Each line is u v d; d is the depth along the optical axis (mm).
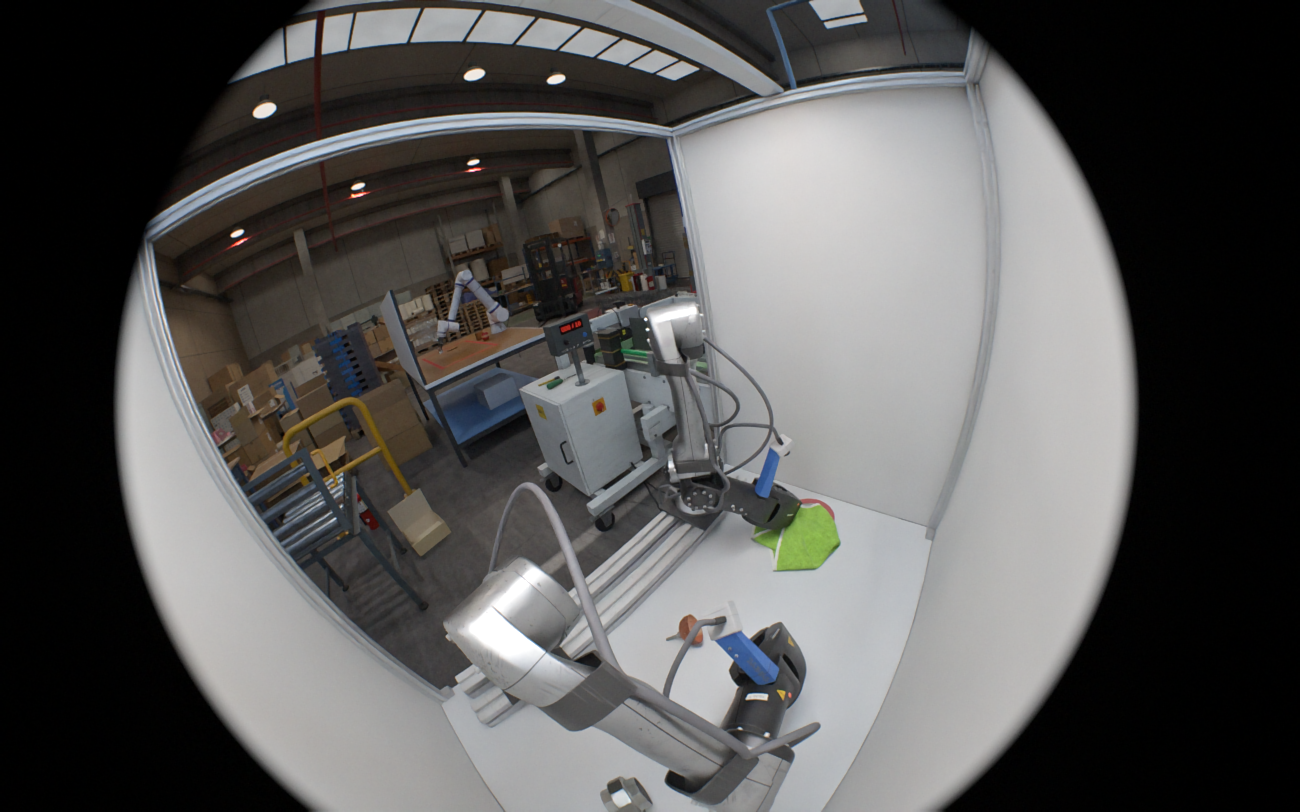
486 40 3651
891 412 537
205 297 5181
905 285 428
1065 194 76
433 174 8002
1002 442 247
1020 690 59
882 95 291
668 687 265
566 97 6586
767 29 4112
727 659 461
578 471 1734
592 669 154
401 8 1956
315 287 8675
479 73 4045
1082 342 90
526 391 1825
